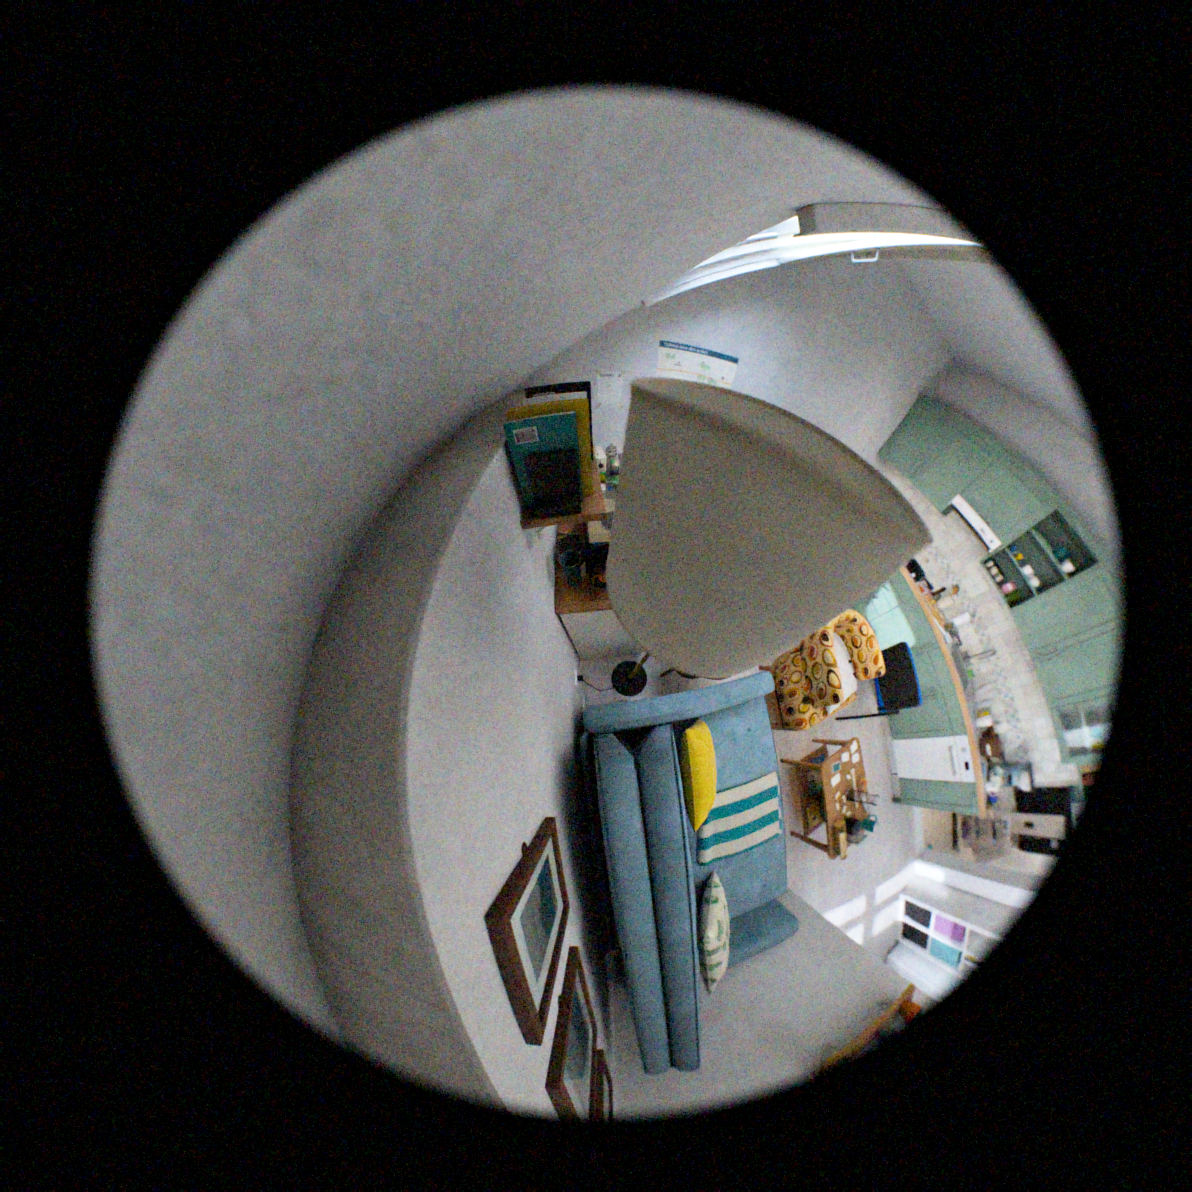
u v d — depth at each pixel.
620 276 0.102
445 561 0.175
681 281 0.255
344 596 0.151
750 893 0.381
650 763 0.375
